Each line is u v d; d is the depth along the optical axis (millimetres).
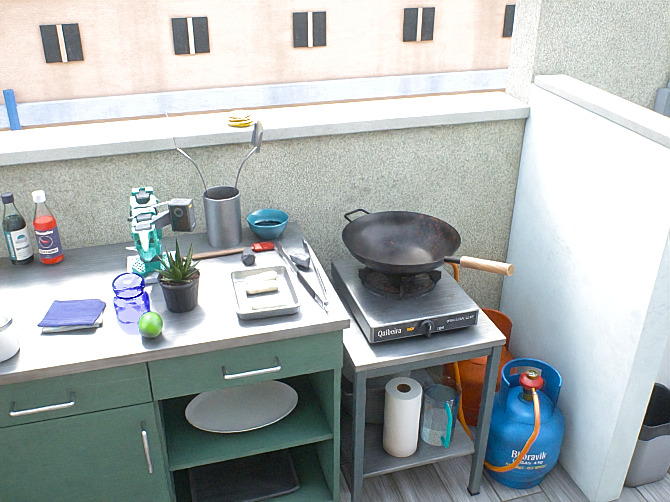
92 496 1656
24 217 1863
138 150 1850
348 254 2229
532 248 2250
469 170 2212
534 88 2111
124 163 1875
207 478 2008
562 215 2057
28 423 1507
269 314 1594
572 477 2186
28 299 1667
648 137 1648
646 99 2285
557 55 2108
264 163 1996
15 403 1467
